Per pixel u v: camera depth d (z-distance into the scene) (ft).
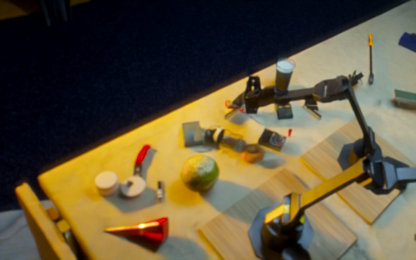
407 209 4.986
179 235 4.026
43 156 7.128
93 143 7.633
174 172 4.593
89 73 9.054
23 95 8.080
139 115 8.478
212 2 12.801
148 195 4.283
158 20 11.327
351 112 6.163
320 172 5.048
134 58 9.838
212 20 11.991
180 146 4.900
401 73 7.378
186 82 9.624
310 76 6.629
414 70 7.570
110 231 3.844
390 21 8.950
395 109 6.489
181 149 4.869
